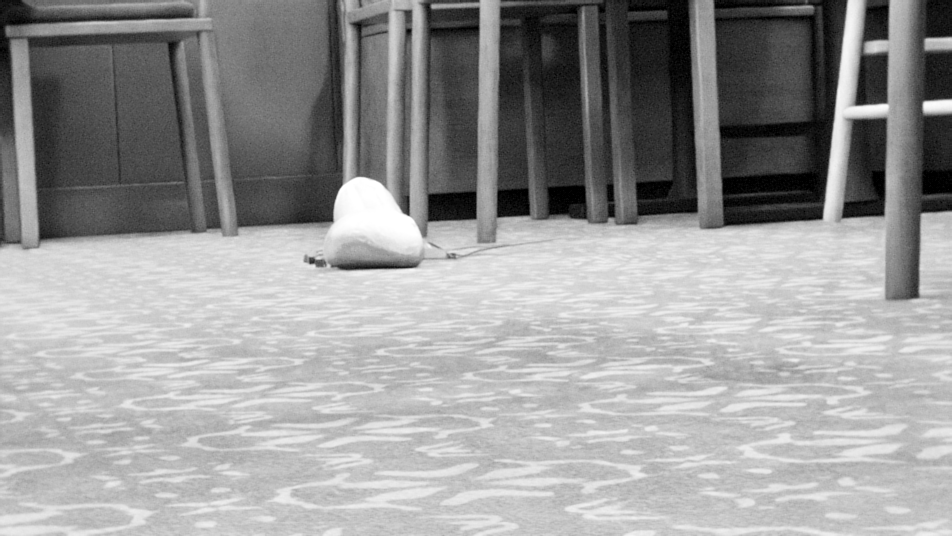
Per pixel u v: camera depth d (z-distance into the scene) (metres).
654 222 4.368
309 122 5.413
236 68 5.358
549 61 5.082
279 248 4.034
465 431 1.324
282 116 5.393
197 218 5.091
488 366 1.704
